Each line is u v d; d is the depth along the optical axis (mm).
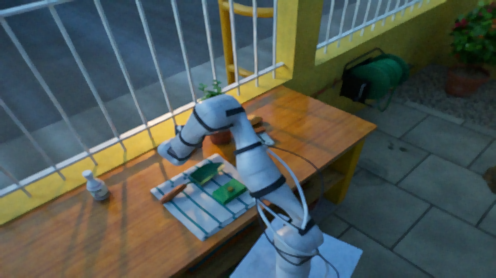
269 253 1074
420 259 1821
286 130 1539
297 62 1854
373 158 2457
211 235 1116
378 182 2272
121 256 1073
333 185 1747
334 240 1099
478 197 2128
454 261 1802
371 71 2184
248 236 1513
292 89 1988
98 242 1119
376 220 2033
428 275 1749
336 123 1560
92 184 1200
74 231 1159
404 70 2278
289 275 898
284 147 1447
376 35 2318
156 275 1016
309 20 1706
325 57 2096
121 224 1172
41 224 1191
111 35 1138
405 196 2165
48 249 1108
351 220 2043
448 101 2974
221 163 1353
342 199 2025
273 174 786
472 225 1970
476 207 2069
